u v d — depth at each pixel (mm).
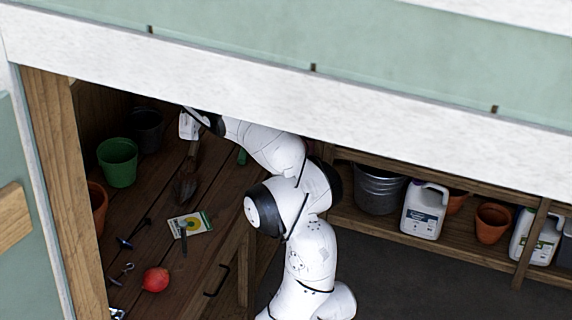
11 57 986
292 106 882
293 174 1592
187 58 889
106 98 2699
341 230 3585
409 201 3297
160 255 2261
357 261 3445
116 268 2217
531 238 3136
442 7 748
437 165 865
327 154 3222
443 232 3437
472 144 831
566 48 740
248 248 2735
